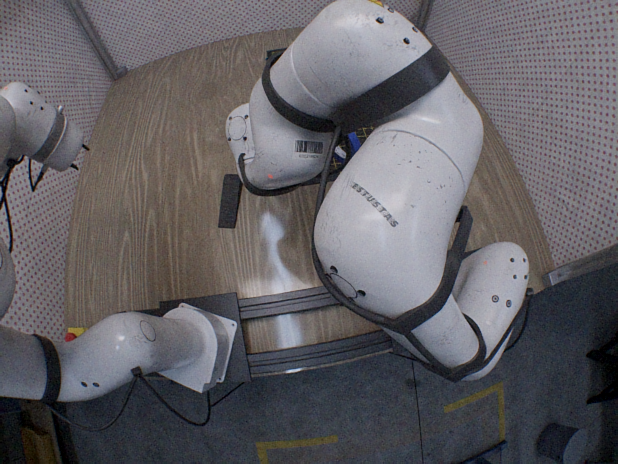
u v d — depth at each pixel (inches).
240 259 22.57
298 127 9.12
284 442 42.61
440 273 5.38
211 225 23.61
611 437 32.08
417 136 5.71
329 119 8.32
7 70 11.12
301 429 43.84
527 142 23.82
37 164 17.90
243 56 32.66
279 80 7.50
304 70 6.37
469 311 9.34
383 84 5.54
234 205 23.61
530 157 23.95
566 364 45.12
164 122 28.29
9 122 4.72
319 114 7.88
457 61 31.88
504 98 25.40
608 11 7.55
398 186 5.15
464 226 6.16
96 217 23.82
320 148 9.74
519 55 20.10
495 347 7.48
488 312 8.79
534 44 17.26
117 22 24.40
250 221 23.78
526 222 24.07
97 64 27.55
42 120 7.39
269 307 19.73
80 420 38.83
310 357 18.66
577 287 52.90
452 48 31.72
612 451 29.73
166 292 21.35
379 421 44.35
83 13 19.67
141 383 45.33
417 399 45.85
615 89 10.24
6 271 3.57
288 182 10.87
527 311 9.75
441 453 40.38
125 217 23.83
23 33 11.60
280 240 23.20
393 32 4.93
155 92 30.59
